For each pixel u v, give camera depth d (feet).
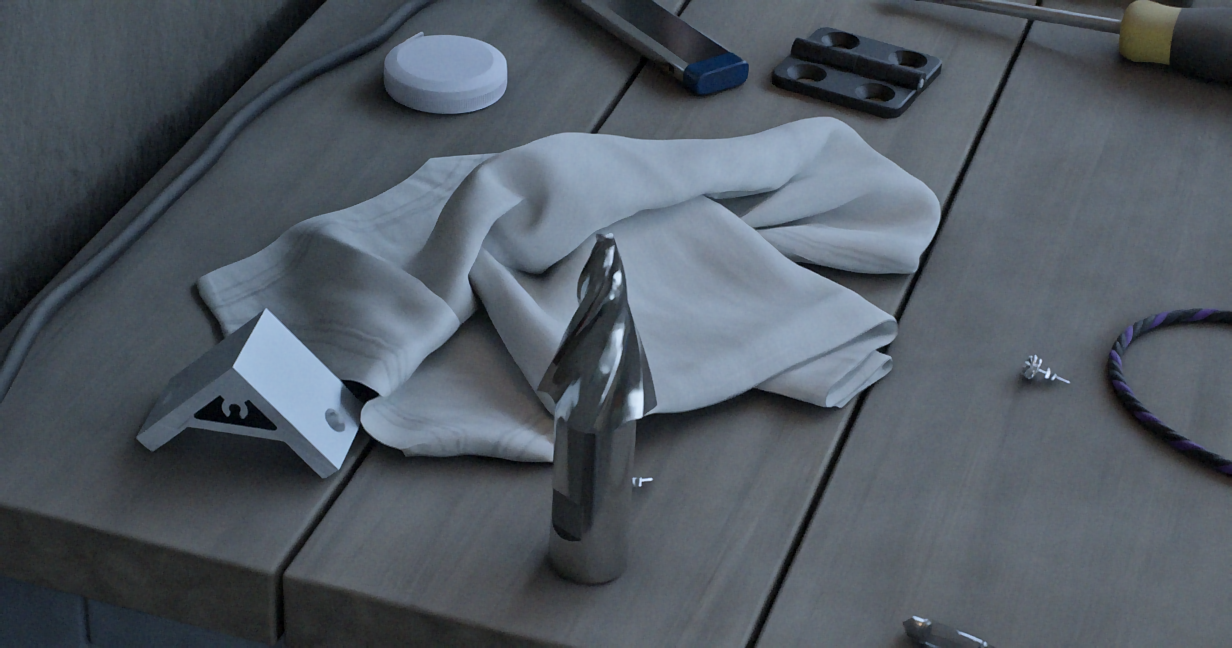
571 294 3.065
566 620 2.647
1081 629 2.680
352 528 2.755
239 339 2.834
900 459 2.912
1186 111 3.637
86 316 3.061
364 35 3.645
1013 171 3.470
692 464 2.881
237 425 2.802
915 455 2.920
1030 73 3.709
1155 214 3.394
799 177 3.401
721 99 3.593
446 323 2.968
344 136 3.449
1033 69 3.720
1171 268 3.284
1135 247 3.322
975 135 3.554
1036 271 3.261
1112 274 3.264
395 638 2.682
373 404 2.911
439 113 3.511
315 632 2.714
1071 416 2.999
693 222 3.170
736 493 2.841
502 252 3.126
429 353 2.960
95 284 3.119
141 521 2.743
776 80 3.627
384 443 2.859
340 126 3.471
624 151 3.174
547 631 2.631
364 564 2.706
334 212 3.263
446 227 3.034
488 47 3.595
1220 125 3.608
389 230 3.242
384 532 2.752
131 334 3.034
